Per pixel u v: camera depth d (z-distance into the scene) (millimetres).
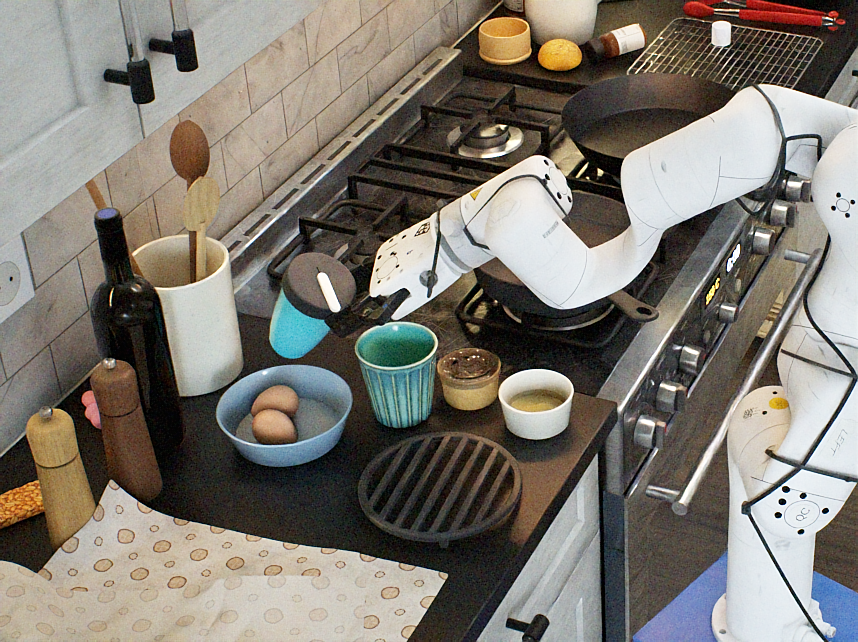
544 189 1742
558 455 1882
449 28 2772
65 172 1366
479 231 1778
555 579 1949
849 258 1579
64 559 1724
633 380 2028
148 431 1798
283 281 1851
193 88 1516
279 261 2233
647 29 2849
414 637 1644
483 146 2521
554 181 1768
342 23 2434
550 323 2123
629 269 1711
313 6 1687
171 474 1858
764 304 2533
